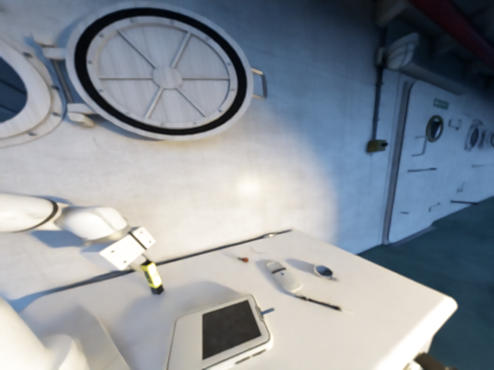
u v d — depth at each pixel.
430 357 0.228
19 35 0.323
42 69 0.342
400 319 0.274
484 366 0.460
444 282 0.794
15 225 0.174
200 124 0.381
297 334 0.260
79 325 0.306
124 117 0.359
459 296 0.705
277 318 0.292
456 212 1.885
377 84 0.805
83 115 0.359
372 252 1.123
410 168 1.077
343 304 0.312
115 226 0.273
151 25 0.320
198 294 0.367
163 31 0.326
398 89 0.896
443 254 1.038
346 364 0.216
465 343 0.521
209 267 0.476
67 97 0.345
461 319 0.602
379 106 0.832
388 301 0.312
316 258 0.485
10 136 0.341
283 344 0.246
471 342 0.523
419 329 0.256
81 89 0.335
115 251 0.276
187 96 0.360
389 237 1.175
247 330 0.258
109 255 0.265
